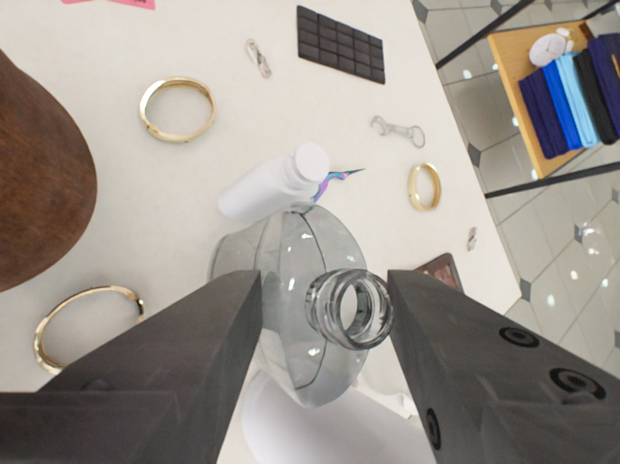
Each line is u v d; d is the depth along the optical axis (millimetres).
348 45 359
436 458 68
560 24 1556
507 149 1729
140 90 250
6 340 192
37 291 202
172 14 272
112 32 246
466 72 1639
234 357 84
